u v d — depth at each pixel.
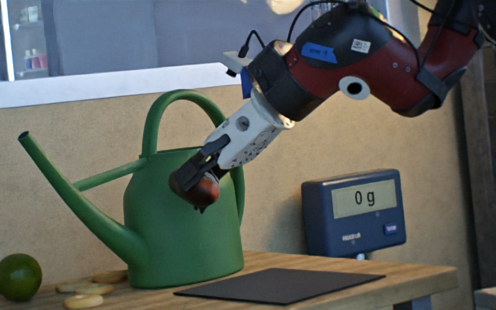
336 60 1.503
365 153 2.422
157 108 1.854
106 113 2.065
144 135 1.848
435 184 2.537
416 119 2.515
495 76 2.671
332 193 2.242
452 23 1.567
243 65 1.605
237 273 1.869
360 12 1.498
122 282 1.897
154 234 1.798
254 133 1.573
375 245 2.301
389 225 2.320
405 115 1.574
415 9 2.542
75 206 1.722
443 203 2.549
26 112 1.974
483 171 2.520
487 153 2.506
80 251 2.019
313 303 1.560
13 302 1.811
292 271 1.808
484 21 1.291
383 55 1.510
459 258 2.568
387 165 2.457
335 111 2.381
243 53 1.621
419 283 1.675
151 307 1.650
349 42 1.492
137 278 1.813
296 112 1.562
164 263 1.796
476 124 2.523
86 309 1.686
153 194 1.801
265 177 2.265
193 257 1.807
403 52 1.528
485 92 2.503
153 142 1.838
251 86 1.607
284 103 1.555
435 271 1.704
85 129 2.039
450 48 1.563
